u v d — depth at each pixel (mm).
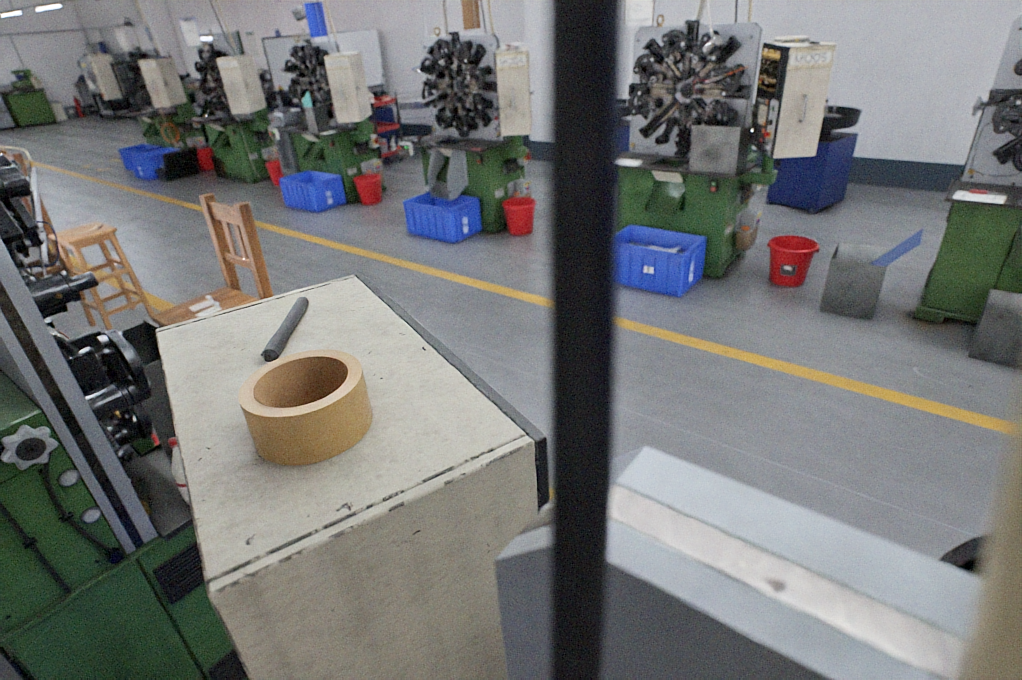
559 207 114
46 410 1153
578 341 118
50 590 1245
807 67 3276
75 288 1196
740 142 3621
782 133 3459
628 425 2866
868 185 5914
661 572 224
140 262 5392
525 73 4473
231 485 444
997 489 2356
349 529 400
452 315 4026
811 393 2989
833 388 3013
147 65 7942
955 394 2902
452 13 8111
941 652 191
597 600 142
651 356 3397
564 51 106
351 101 5795
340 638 436
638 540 238
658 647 236
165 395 1604
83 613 1314
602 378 120
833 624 201
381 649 466
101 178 8719
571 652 150
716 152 3713
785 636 199
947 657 189
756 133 3762
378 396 535
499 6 7618
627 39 6787
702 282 4212
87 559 1289
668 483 265
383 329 648
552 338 122
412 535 433
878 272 3438
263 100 7331
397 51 9029
